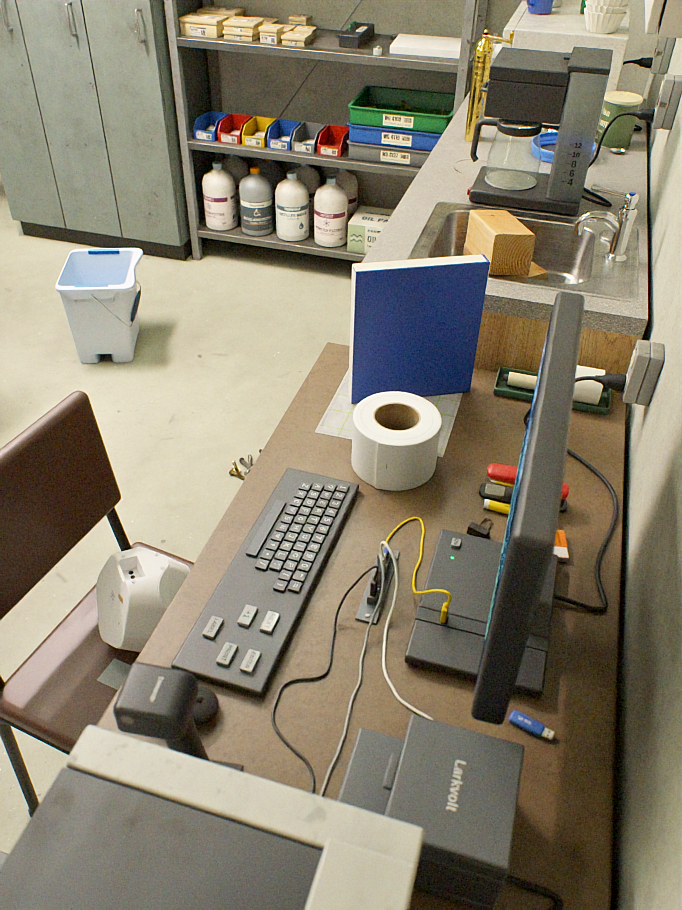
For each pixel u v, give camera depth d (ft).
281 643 3.533
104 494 4.762
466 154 7.238
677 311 4.205
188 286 11.301
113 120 10.655
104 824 2.300
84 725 4.185
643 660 3.268
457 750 2.784
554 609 3.780
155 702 2.649
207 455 8.372
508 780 2.702
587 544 4.121
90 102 10.589
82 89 10.505
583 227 5.490
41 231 12.376
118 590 4.304
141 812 2.329
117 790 2.380
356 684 3.435
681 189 4.990
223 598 3.727
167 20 9.826
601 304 5.069
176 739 2.677
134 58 10.024
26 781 5.011
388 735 3.039
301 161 10.473
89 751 2.475
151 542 7.370
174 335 10.251
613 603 3.816
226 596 3.737
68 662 4.489
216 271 11.682
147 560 4.373
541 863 2.864
